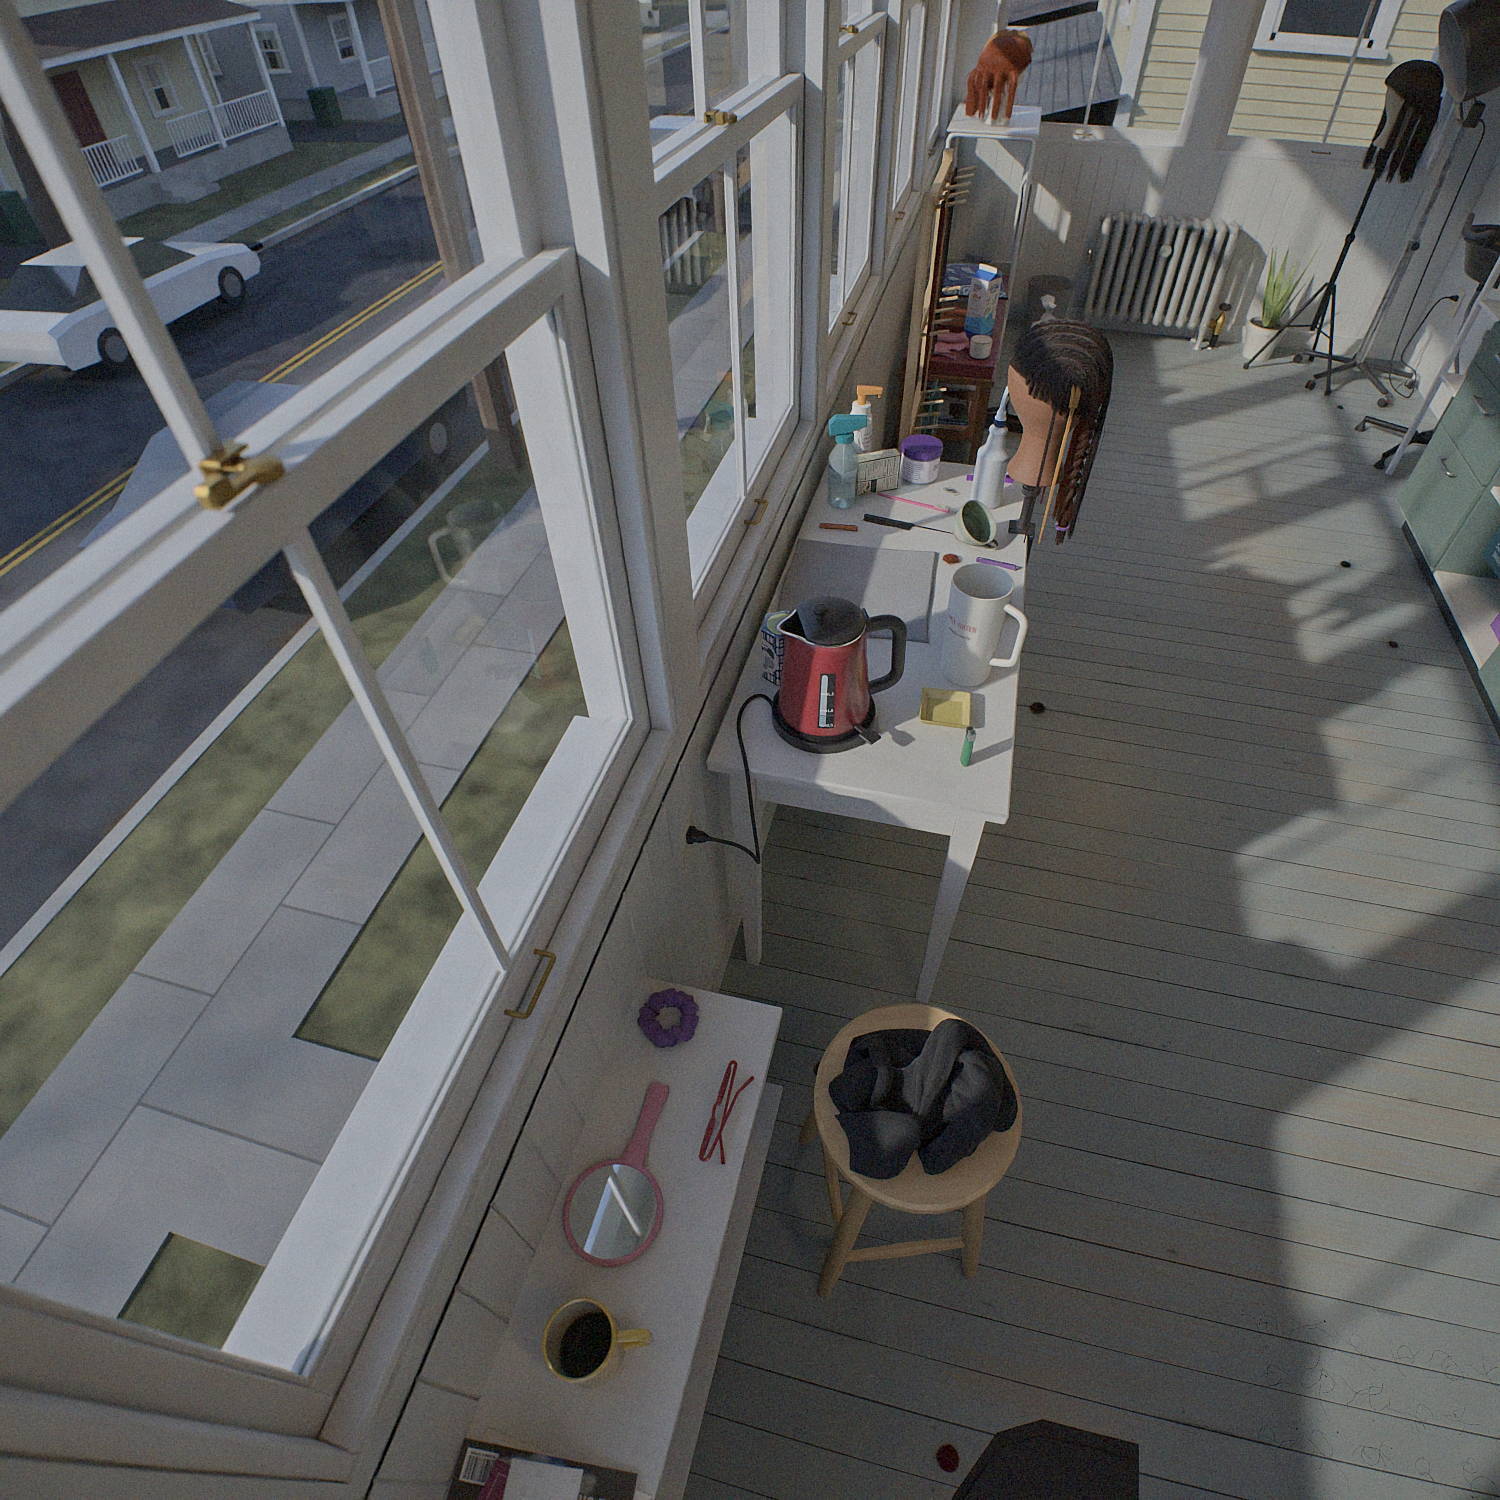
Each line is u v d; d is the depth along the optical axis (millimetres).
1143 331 4498
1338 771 2351
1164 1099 1741
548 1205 1070
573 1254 1051
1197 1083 1762
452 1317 839
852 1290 1516
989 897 2087
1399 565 3026
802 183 1611
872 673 1556
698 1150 1137
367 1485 725
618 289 831
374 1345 750
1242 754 2400
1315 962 1949
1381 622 2802
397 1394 756
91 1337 462
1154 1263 1534
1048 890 2099
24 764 381
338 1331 718
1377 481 3435
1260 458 3563
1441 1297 1476
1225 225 3934
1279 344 4369
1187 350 4342
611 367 880
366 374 609
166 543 459
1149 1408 1383
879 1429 1373
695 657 1319
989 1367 1430
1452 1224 1558
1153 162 3955
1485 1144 1657
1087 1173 1646
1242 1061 1792
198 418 486
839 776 1387
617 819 1167
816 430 1989
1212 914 2043
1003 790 1362
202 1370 556
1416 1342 1430
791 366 1838
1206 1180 1630
